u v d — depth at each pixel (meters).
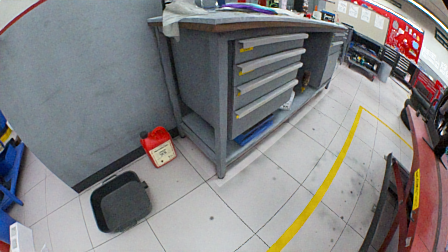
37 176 0.967
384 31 1.513
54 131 0.612
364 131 1.215
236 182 0.990
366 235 0.563
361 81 2.070
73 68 0.547
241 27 0.399
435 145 0.331
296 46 0.695
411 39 1.523
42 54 0.387
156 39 0.755
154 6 0.626
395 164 0.784
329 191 0.863
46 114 0.539
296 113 1.439
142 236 0.746
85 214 0.800
